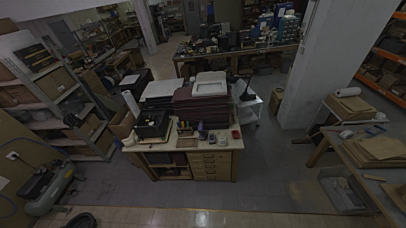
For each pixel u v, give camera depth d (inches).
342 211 70.18
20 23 198.08
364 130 64.93
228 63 211.72
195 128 70.82
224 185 86.94
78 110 92.73
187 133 70.41
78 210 88.49
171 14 391.62
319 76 80.23
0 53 61.08
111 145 118.13
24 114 95.06
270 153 97.88
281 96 113.11
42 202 79.32
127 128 78.29
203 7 322.12
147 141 68.59
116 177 101.30
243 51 152.89
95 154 110.71
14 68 60.62
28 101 77.66
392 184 48.58
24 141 83.67
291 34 150.64
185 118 67.16
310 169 86.59
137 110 76.44
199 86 63.63
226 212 76.72
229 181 88.24
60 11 66.41
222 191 84.64
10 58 63.65
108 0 62.37
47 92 73.91
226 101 59.06
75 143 97.41
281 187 81.71
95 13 330.33
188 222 75.89
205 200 82.42
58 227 83.11
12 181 77.88
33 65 68.56
